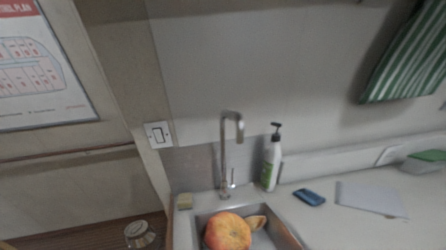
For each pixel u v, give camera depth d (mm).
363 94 469
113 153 1415
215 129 505
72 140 1285
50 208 1664
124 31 336
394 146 624
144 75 389
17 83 1005
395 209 466
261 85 448
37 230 1824
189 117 467
